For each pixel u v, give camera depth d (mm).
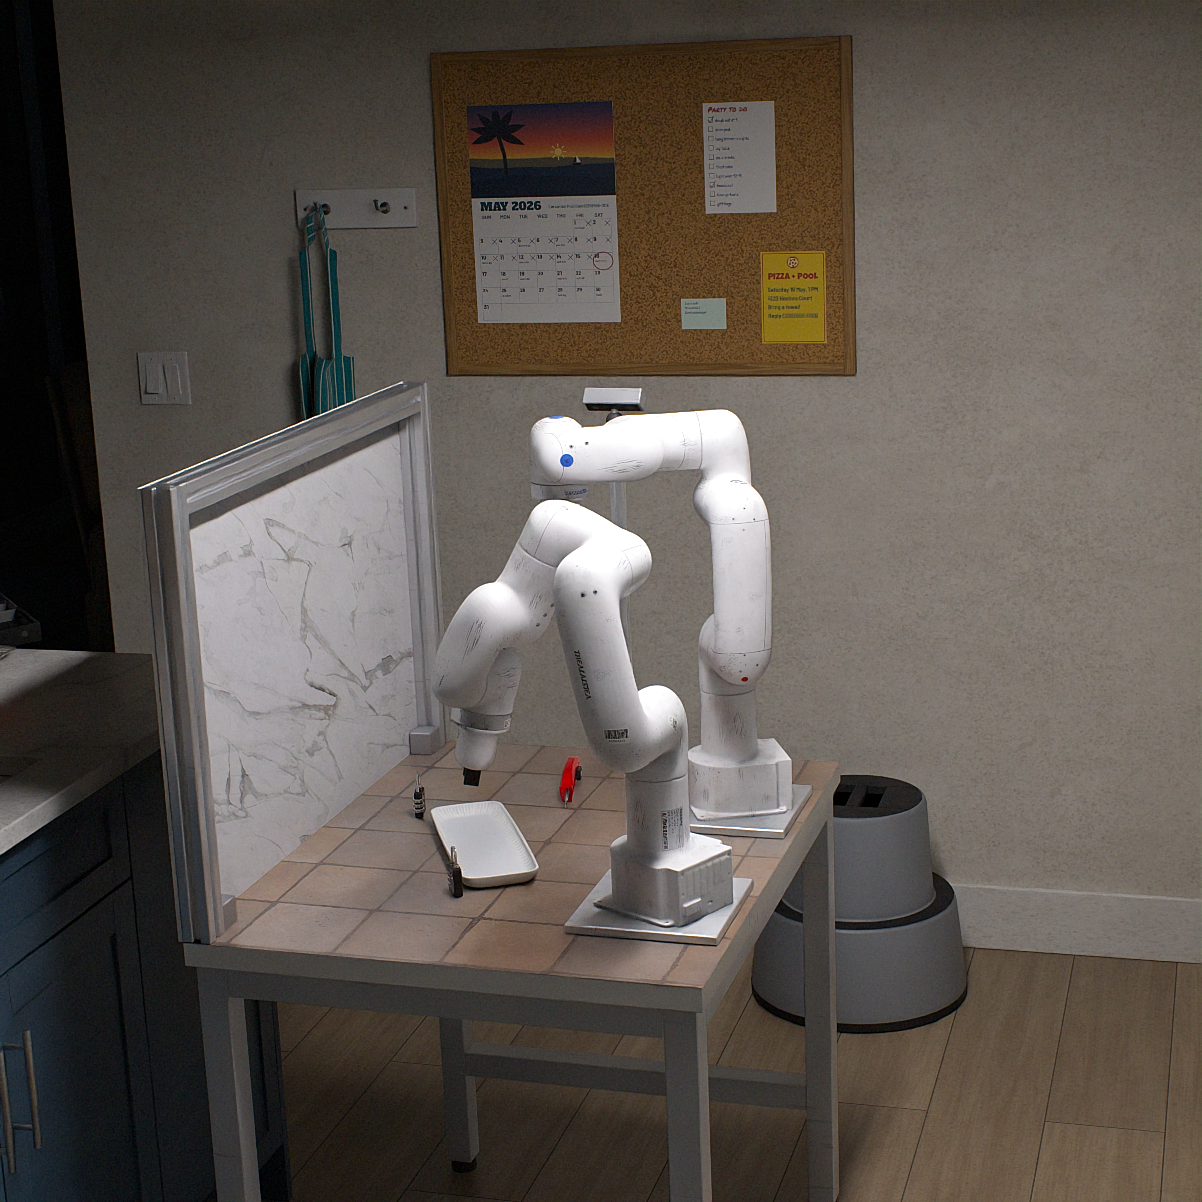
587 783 3310
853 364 4270
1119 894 4390
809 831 3150
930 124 4138
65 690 3274
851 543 4376
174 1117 3213
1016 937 4466
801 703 4487
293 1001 2757
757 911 2842
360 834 3133
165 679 2687
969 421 4253
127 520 4812
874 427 4307
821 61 4153
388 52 4394
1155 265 4088
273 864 3019
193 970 3260
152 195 4610
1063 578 4277
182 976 3226
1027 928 4455
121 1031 3050
